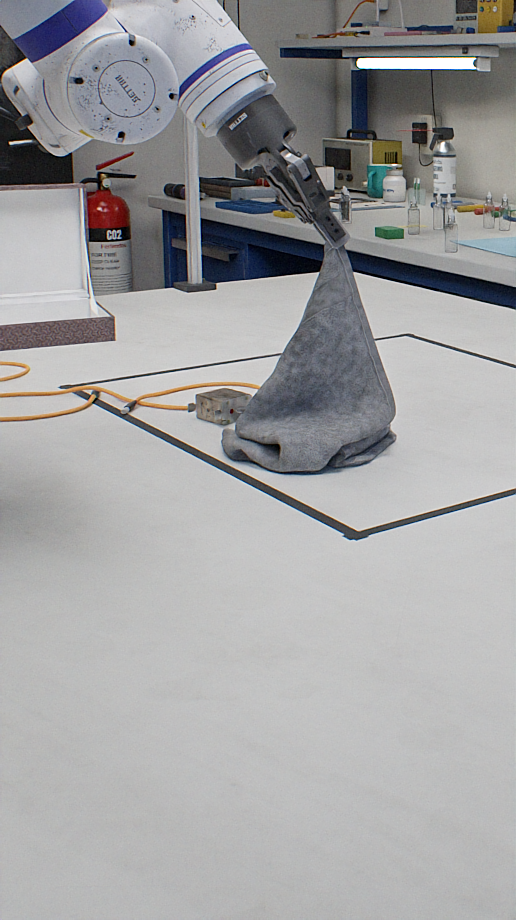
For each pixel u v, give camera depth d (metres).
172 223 3.589
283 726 0.765
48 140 1.226
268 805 0.682
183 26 1.260
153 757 0.728
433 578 0.994
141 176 3.778
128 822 0.665
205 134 1.303
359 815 0.674
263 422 1.298
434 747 0.744
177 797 0.689
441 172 3.518
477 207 3.293
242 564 1.017
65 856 0.635
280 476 1.240
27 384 1.590
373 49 3.435
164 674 0.829
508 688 0.817
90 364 1.703
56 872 0.623
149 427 1.404
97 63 1.084
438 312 2.114
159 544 1.057
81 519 1.114
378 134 3.998
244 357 1.758
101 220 3.553
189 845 0.646
